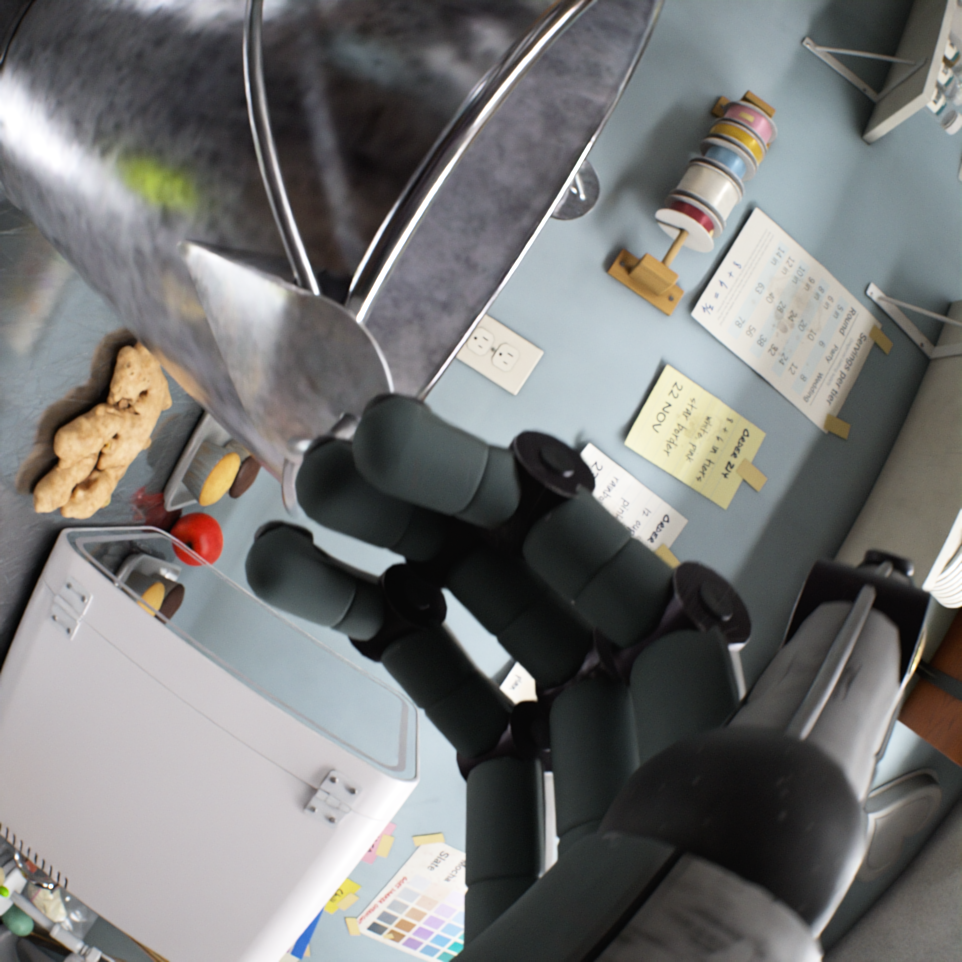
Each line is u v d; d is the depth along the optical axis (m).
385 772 0.421
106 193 0.148
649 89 0.820
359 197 0.121
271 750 0.410
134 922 0.390
